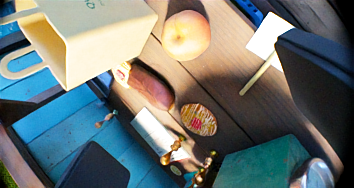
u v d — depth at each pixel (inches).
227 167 13.58
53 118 27.21
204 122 14.98
